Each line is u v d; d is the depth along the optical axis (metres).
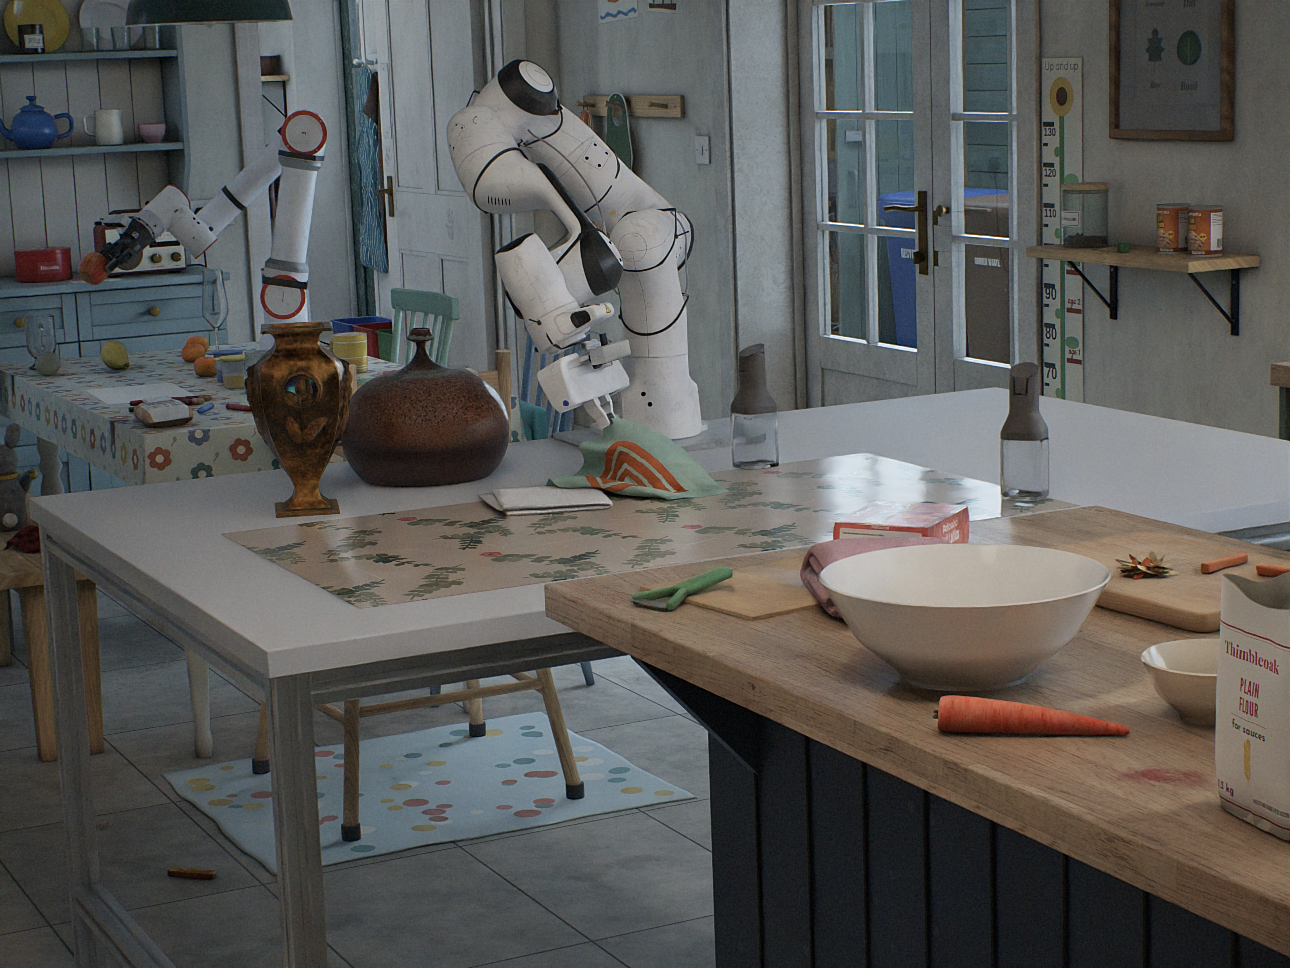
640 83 7.950
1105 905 2.249
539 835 4.785
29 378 6.172
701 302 7.742
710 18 7.435
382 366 6.147
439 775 5.203
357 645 2.841
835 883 2.700
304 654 2.812
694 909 4.343
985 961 2.443
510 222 8.499
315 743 5.489
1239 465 3.736
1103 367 5.911
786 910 2.811
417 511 3.603
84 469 7.463
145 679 6.119
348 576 3.168
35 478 7.406
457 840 4.766
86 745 3.898
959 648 2.240
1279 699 1.824
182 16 5.651
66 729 3.879
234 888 4.545
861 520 2.858
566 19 8.396
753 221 7.505
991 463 3.834
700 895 4.413
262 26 11.349
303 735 2.837
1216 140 5.413
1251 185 5.361
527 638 2.940
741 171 7.460
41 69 7.660
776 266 7.565
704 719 2.784
